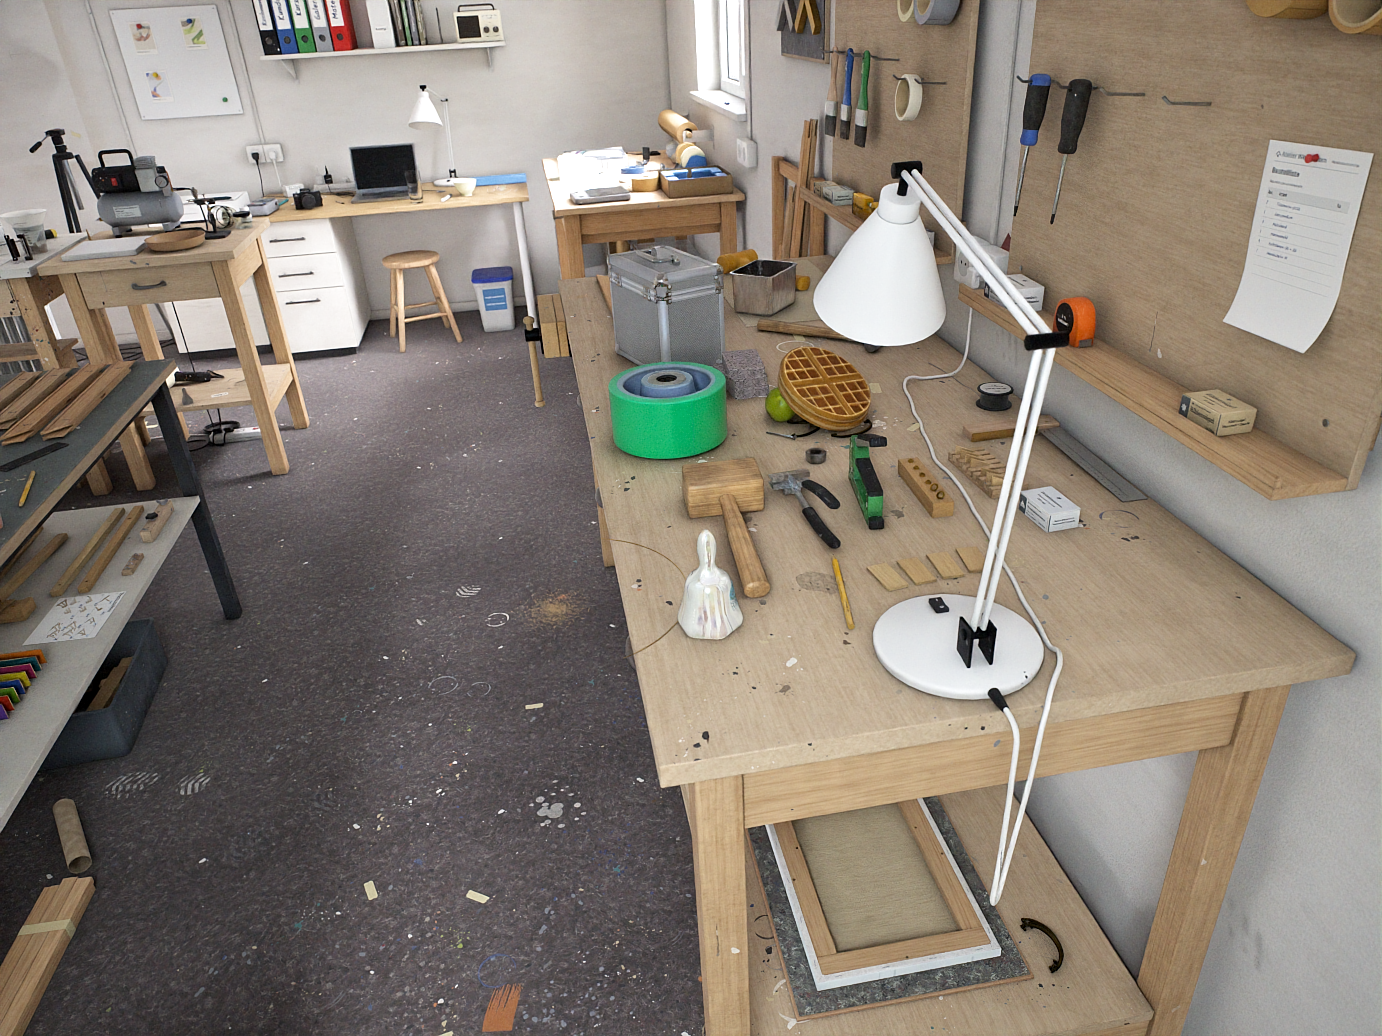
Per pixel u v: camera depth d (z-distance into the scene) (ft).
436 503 11.571
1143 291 4.446
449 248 18.170
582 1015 5.655
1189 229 4.082
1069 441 5.252
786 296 7.693
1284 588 3.943
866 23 7.404
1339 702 3.731
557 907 6.337
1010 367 6.029
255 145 16.731
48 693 6.352
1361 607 3.568
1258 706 3.807
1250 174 3.701
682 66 16.005
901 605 3.892
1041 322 2.798
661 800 7.133
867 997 4.852
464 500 11.605
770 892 5.444
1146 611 3.872
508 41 16.725
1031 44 5.311
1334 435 3.462
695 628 3.827
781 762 3.316
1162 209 4.239
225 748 7.874
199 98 16.277
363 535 10.954
